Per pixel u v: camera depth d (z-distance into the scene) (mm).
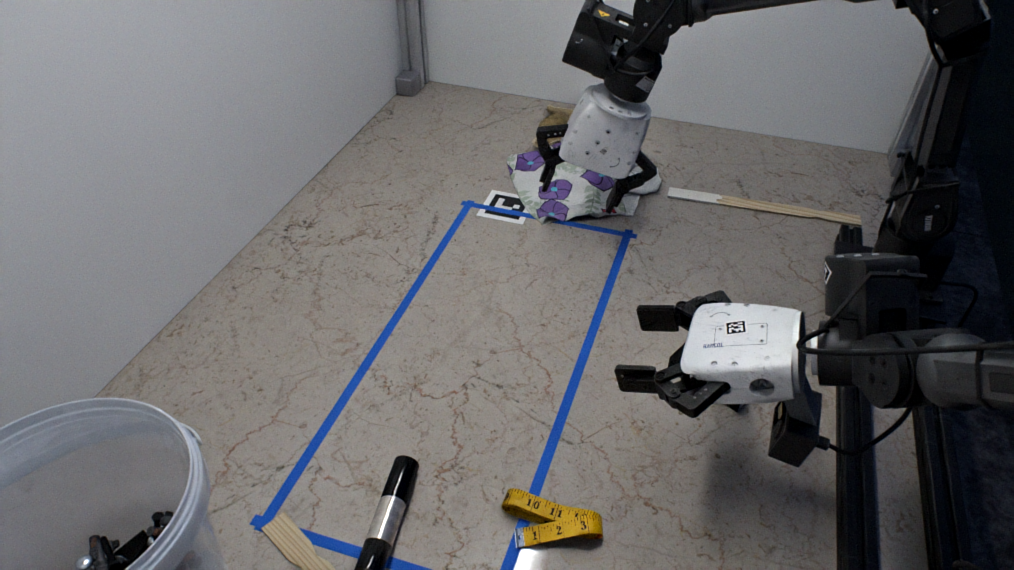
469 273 1063
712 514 773
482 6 1390
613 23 847
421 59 1466
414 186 1231
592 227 1151
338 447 830
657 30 828
